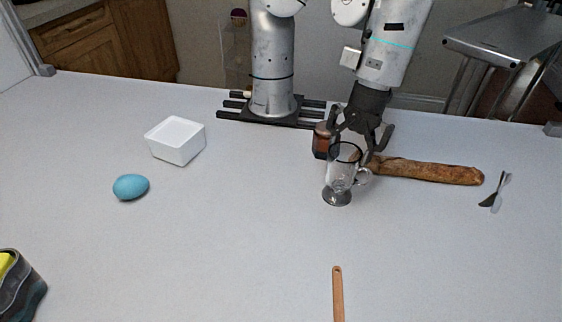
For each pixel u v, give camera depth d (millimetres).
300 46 1689
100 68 1845
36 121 981
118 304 565
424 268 631
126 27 2004
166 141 814
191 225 697
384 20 539
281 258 641
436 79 2294
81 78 1198
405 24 530
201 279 603
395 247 666
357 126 660
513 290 600
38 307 558
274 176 819
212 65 2623
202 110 1048
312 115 1022
